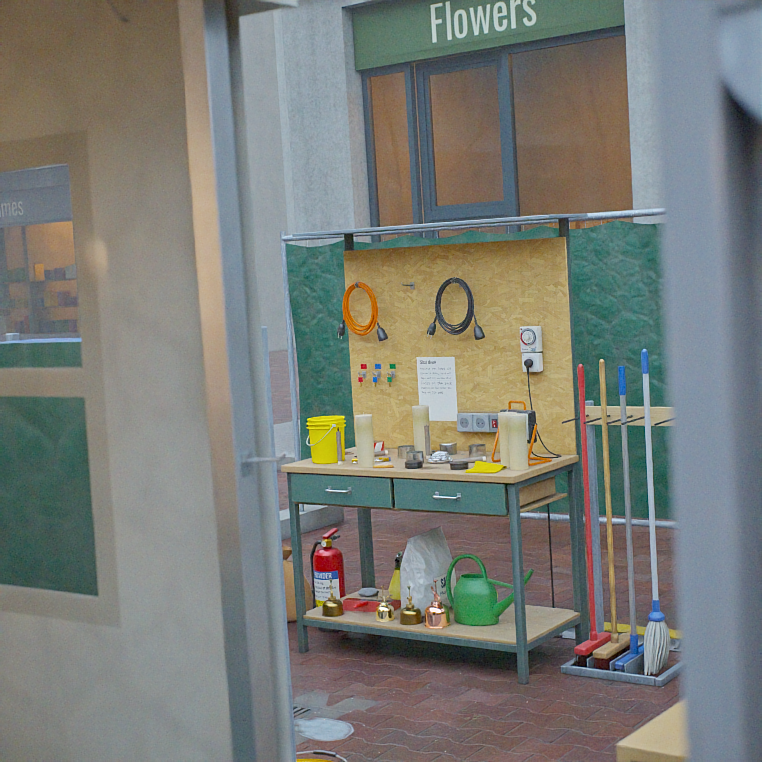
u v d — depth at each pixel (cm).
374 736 535.2
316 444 643.3
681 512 63.7
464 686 589.1
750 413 63.3
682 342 62.8
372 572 698.0
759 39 59.3
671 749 255.6
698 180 61.4
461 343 650.7
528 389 625.2
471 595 615.3
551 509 830.2
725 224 61.2
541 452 632.8
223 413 191.3
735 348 62.1
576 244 803.2
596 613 624.8
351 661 636.0
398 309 668.7
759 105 59.6
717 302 61.5
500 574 785.3
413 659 632.6
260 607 195.3
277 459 189.4
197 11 186.2
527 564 805.4
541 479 598.4
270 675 197.1
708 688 63.8
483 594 614.0
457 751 513.6
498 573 788.5
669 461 784.3
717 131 60.7
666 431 783.8
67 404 373.3
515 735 526.7
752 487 63.5
